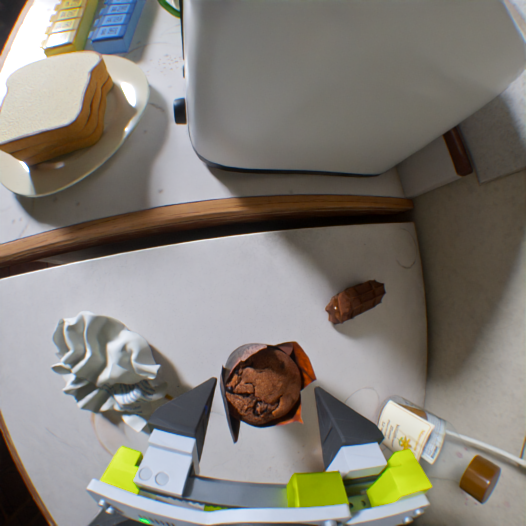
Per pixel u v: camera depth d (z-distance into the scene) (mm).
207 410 110
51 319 137
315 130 126
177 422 83
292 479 62
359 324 217
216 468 166
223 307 182
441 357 233
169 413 88
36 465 111
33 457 111
